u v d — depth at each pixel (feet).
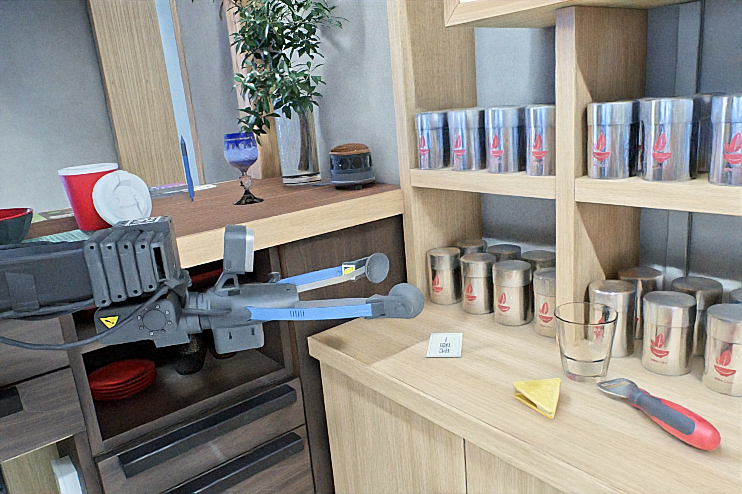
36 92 8.396
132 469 2.763
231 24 4.660
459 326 3.323
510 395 2.529
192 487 3.038
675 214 2.965
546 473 2.107
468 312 3.500
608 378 2.598
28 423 2.543
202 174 6.498
